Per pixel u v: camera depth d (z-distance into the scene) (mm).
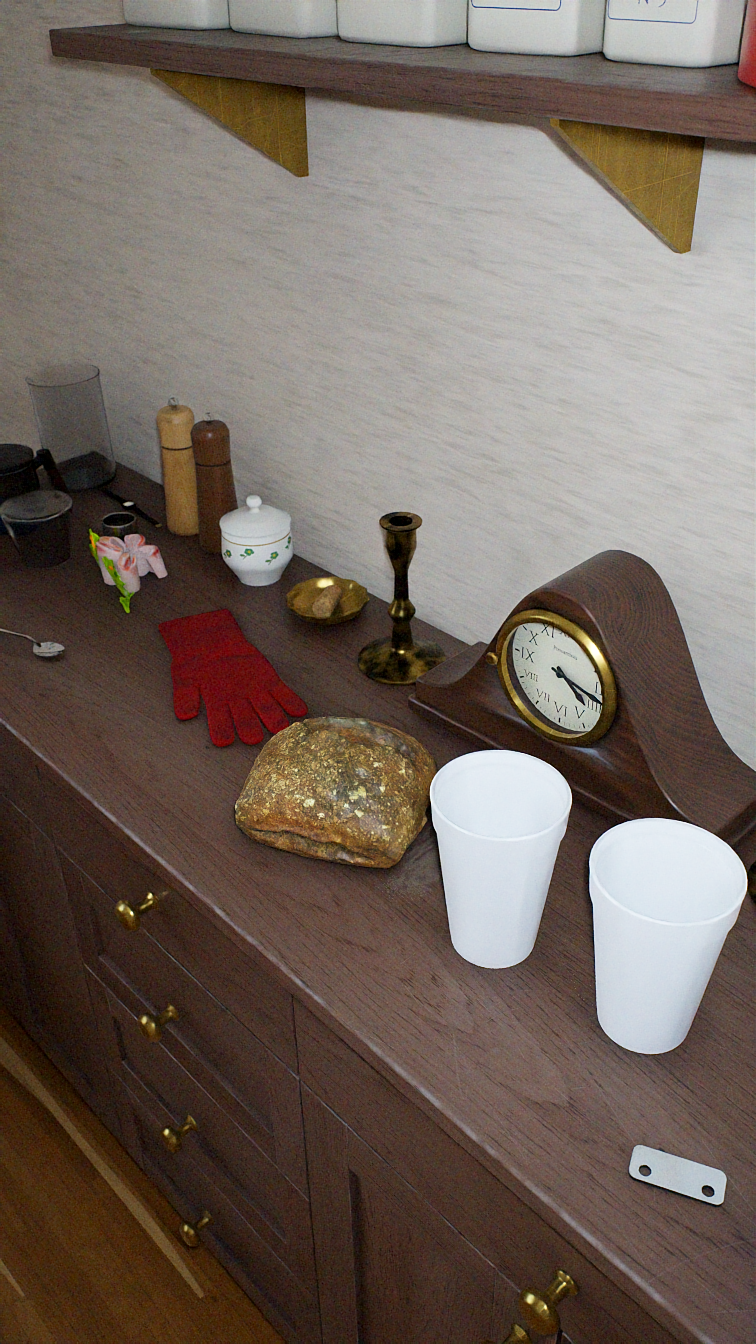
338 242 1200
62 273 1656
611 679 944
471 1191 824
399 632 1219
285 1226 1170
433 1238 907
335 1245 1081
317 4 917
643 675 963
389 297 1176
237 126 1111
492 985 871
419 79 758
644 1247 698
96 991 1346
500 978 876
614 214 943
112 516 1510
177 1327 1488
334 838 959
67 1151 1704
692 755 990
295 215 1234
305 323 1293
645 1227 709
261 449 1457
